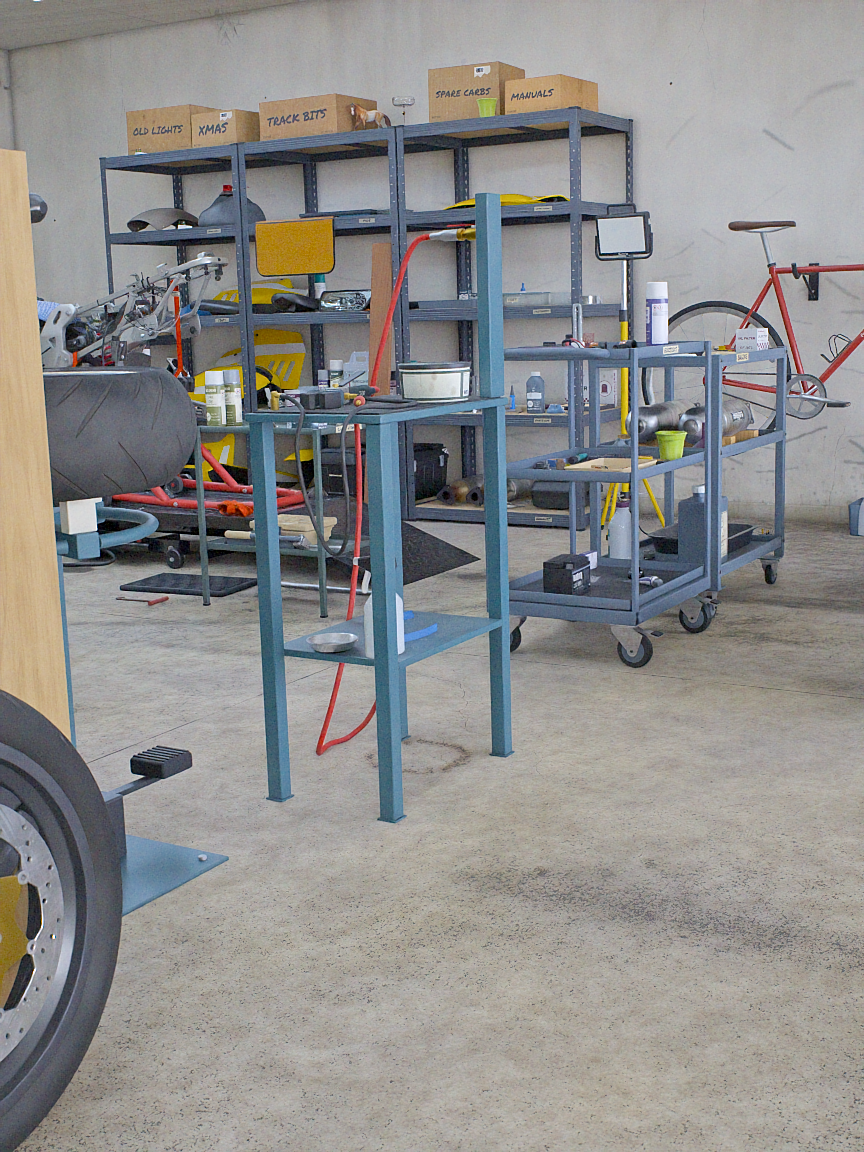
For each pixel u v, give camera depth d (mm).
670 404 4760
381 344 3163
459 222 6976
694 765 3093
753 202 6287
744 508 6535
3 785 1734
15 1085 1690
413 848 2667
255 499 2846
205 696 3773
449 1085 1851
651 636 4295
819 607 4624
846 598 4749
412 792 2975
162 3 7260
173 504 5714
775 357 4773
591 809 2843
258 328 7789
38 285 8577
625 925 2310
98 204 8228
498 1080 1859
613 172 6596
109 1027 2029
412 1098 1823
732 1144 1703
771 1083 1832
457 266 7077
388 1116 1784
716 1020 1996
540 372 6959
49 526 1888
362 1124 1768
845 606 4627
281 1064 1915
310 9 7283
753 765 3081
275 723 2917
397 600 2823
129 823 2844
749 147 6255
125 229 8156
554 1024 1999
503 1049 1936
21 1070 1711
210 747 3327
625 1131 1736
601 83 6554
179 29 7726
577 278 6119
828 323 6207
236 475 7608
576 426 6238
